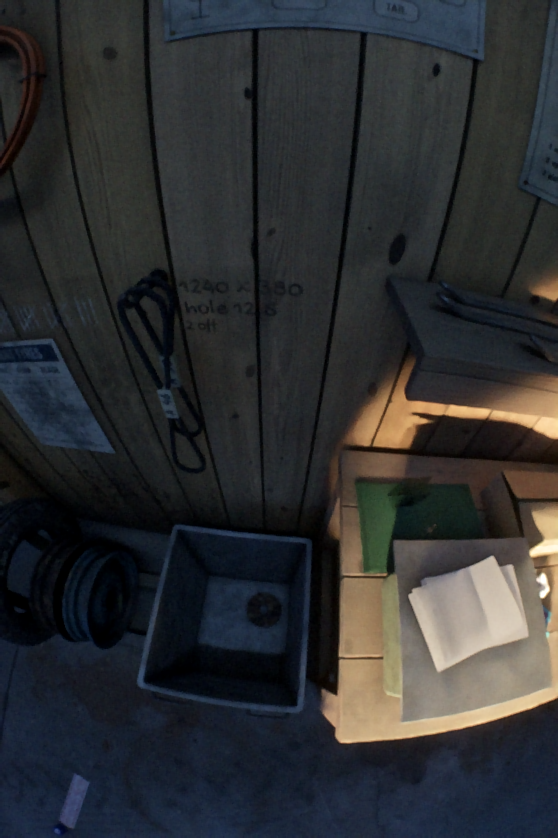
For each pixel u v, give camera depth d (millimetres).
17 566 1279
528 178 279
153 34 177
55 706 867
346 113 276
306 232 417
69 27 130
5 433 929
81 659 1041
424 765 770
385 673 426
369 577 573
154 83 241
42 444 954
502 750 733
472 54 160
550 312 442
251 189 371
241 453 870
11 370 668
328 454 836
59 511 1083
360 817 632
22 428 890
